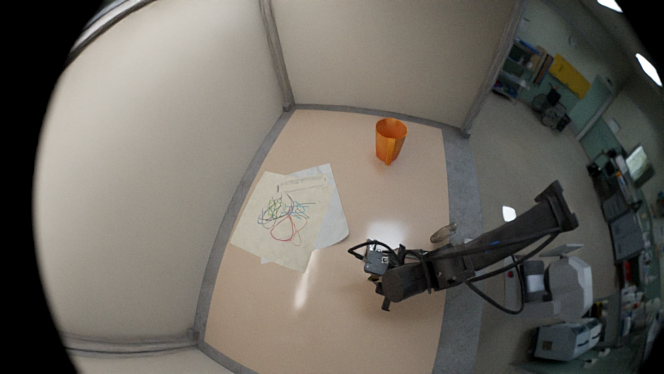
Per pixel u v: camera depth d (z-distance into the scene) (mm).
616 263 998
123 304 152
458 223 621
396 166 723
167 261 345
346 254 570
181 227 407
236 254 555
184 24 173
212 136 479
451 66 582
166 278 333
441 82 667
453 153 772
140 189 243
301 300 502
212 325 430
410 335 457
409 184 687
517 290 1091
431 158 749
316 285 525
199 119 399
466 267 266
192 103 349
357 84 778
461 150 784
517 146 2100
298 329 461
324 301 504
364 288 524
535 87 2379
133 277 209
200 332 410
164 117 269
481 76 568
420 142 790
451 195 672
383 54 614
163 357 205
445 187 685
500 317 1144
